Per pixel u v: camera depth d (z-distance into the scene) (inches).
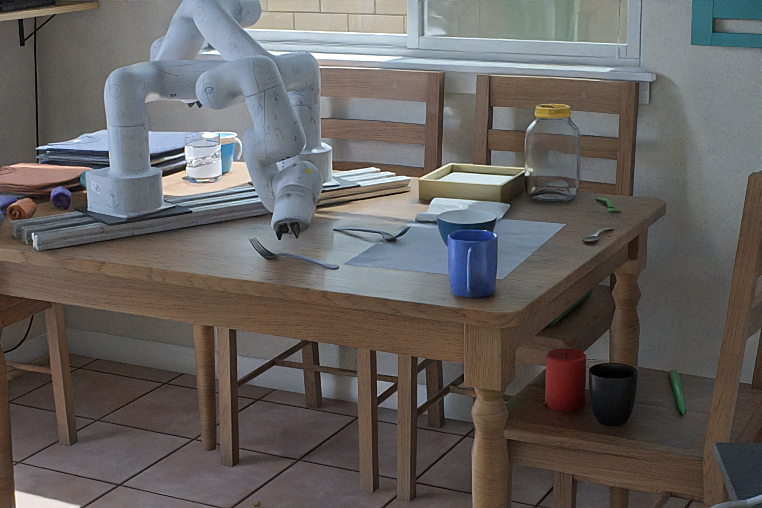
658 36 128.22
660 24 127.87
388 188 119.07
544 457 97.97
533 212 111.68
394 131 139.76
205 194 114.71
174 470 135.87
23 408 152.79
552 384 100.68
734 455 51.46
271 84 101.68
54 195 114.64
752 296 88.73
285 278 94.02
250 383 159.01
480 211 100.85
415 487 128.86
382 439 142.72
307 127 114.68
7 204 113.82
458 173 121.71
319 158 114.89
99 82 159.17
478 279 88.23
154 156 127.55
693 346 133.91
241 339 158.63
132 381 160.76
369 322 92.76
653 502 126.96
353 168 142.37
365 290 90.92
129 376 162.55
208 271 96.07
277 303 95.82
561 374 100.07
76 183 121.34
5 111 158.27
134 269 97.92
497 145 134.55
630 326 116.00
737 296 88.41
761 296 94.15
